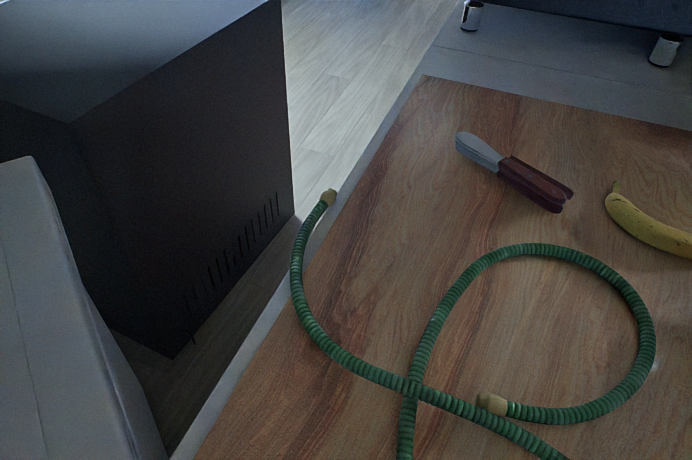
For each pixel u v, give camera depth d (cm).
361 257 64.2
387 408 49.9
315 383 51.6
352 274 62.2
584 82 99.5
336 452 46.7
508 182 75.3
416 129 85.5
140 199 114.1
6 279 63.9
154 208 119.6
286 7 349.3
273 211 180.7
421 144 82.4
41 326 59.2
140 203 114.5
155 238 123.9
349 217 69.5
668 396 51.6
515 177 72.8
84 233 119.0
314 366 53.0
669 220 70.7
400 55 301.2
